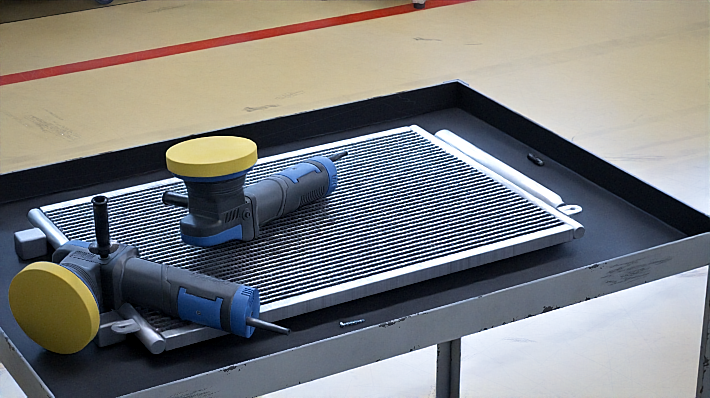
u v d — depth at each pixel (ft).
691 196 13.664
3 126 15.149
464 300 5.626
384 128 7.461
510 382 10.869
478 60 16.839
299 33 17.658
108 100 15.775
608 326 11.582
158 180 6.914
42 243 6.221
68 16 18.222
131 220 6.324
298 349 5.326
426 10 18.411
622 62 16.776
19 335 5.671
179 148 6.002
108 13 18.322
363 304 5.879
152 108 15.575
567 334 11.475
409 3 18.655
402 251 6.059
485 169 6.755
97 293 5.540
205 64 16.734
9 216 6.580
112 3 18.668
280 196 6.214
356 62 16.786
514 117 7.305
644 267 6.016
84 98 15.826
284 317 5.682
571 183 6.880
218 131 7.101
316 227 6.266
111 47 17.234
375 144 7.026
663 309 11.816
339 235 6.188
